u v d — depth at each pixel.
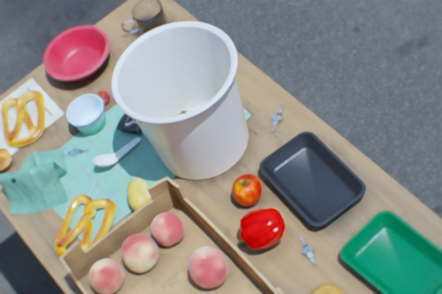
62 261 2.038
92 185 2.289
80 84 2.497
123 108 2.049
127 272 2.111
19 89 2.543
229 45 2.083
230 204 2.163
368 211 2.064
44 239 2.231
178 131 2.050
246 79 2.368
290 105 2.287
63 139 2.399
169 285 2.067
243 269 2.046
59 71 2.520
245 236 2.025
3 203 2.325
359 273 1.949
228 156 2.184
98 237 2.173
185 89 2.301
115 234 2.117
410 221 2.024
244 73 2.381
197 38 2.173
